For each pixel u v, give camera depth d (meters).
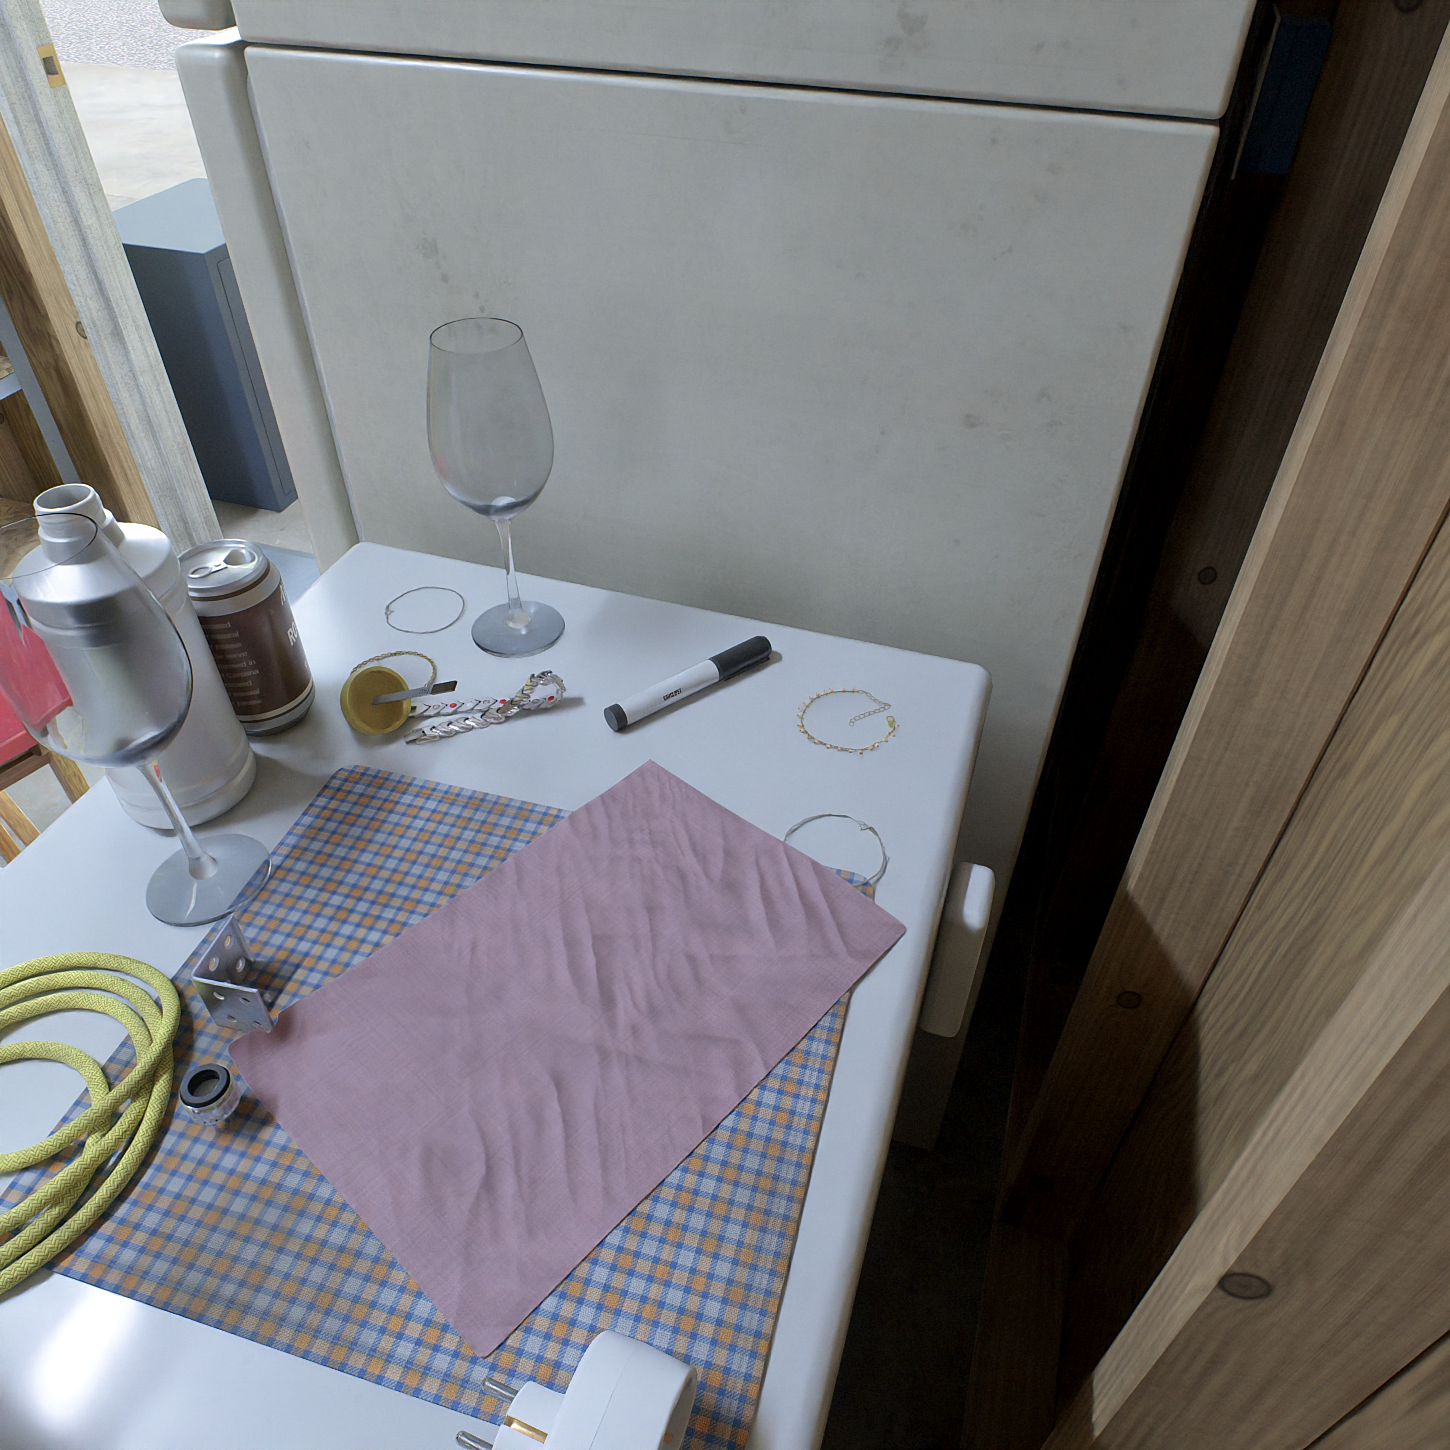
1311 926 0.696
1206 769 0.783
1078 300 0.665
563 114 0.692
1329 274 0.916
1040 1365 1.172
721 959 0.588
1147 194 0.617
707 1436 0.421
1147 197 0.618
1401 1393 0.454
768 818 0.672
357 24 0.697
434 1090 0.529
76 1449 0.417
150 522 2.295
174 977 0.578
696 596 0.909
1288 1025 0.697
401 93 0.717
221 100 0.760
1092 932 1.511
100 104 5.640
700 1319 0.453
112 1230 0.478
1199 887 0.857
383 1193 0.490
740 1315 0.454
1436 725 0.572
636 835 0.656
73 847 0.649
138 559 0.567
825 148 0.656
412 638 0.807
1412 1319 0.424
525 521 0.916
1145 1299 0.543
